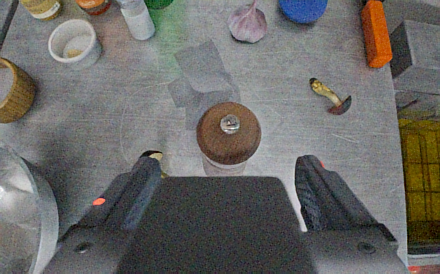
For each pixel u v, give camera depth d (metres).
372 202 0.325
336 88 0.366
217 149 0.173
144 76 0.368
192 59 0.364
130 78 0.367
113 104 0.357
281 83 0.367
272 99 0.361
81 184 0.328
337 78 0.370
